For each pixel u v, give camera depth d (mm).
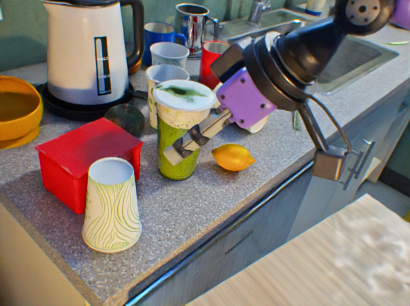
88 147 547
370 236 586
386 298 499
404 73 1166
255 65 296
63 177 516
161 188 609
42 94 743
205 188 624
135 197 488
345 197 1651
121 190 454
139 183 612
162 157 607
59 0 702
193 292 663
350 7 254
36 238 531
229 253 704
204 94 570
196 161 635
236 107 318
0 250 745
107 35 670
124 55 735
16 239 616
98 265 481
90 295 463
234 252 723
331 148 328
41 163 543
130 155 566
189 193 609
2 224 644
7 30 802
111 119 674
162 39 902
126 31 1035
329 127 839
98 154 538
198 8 1030
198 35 1000
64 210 545
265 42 297
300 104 308
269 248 915
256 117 314
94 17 641
